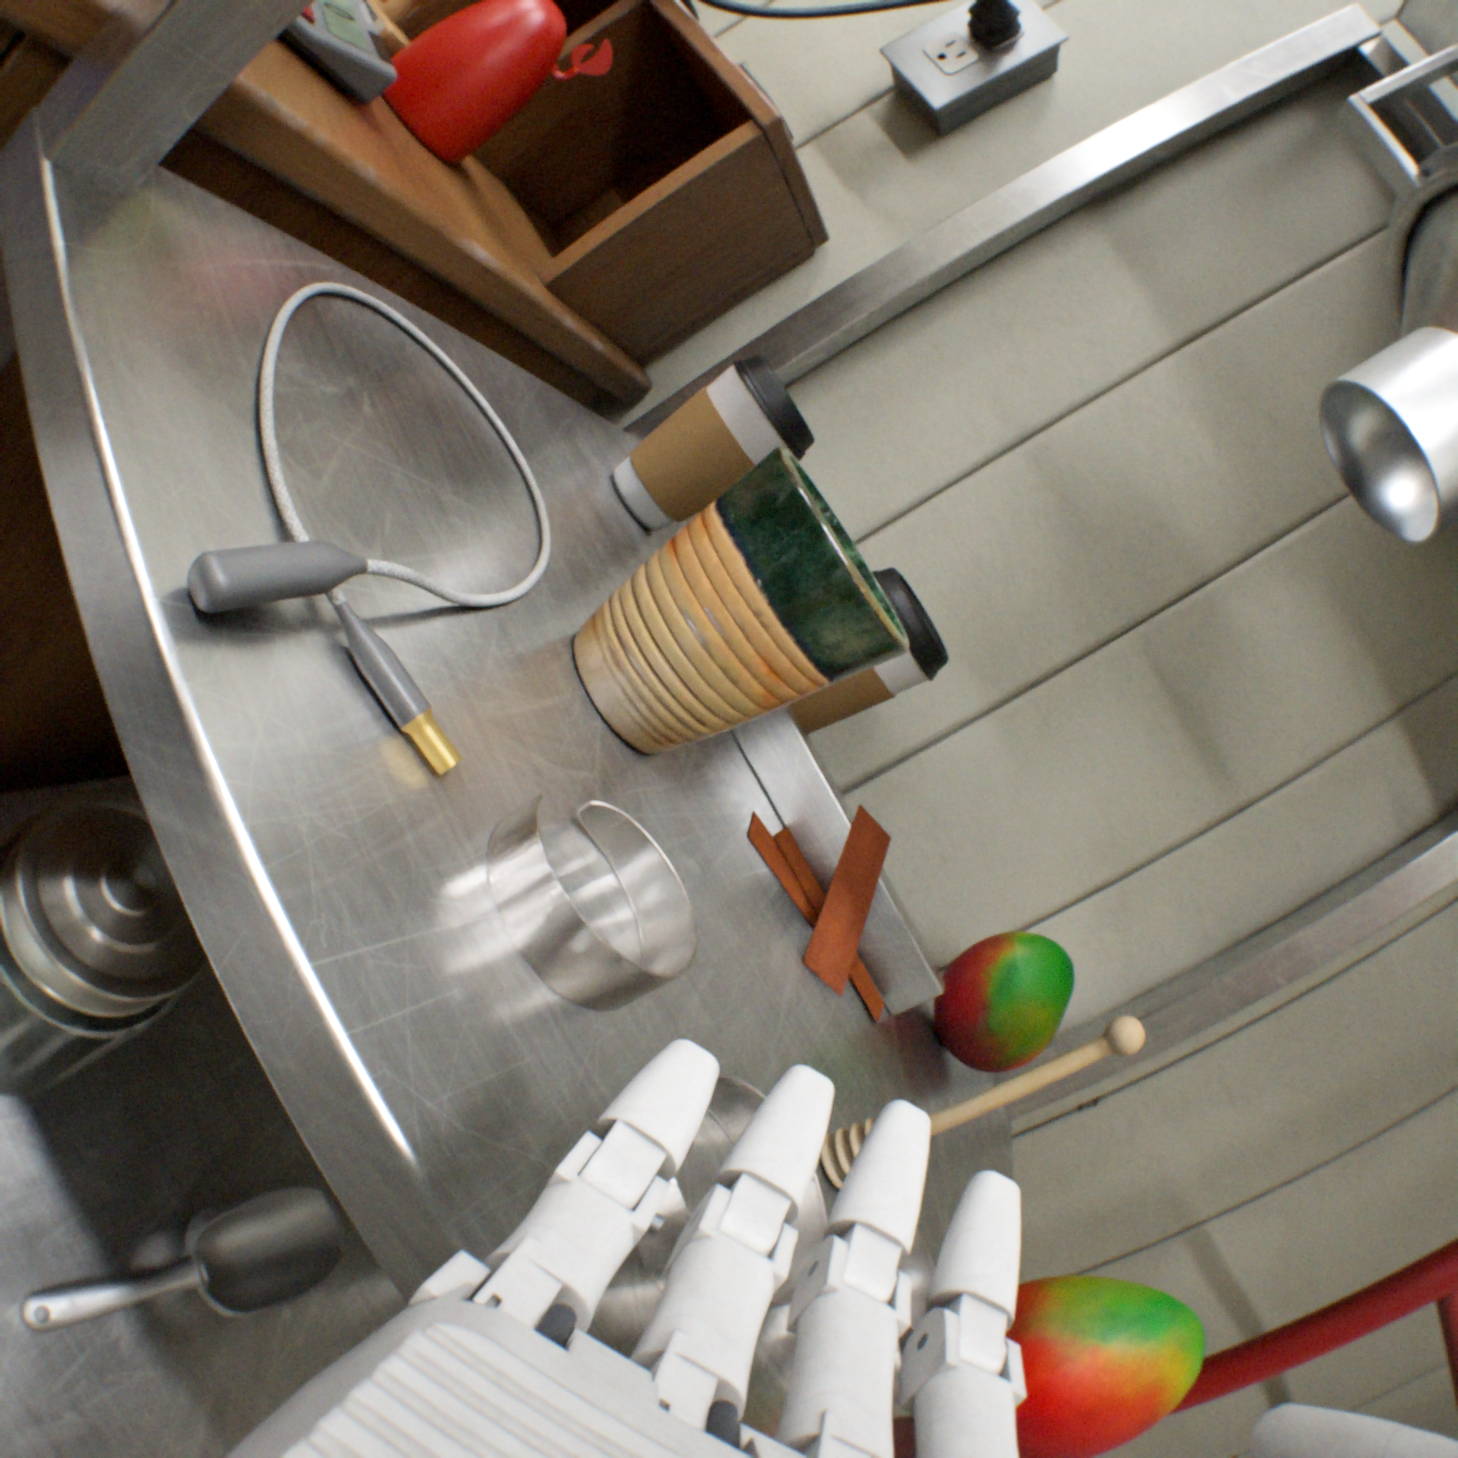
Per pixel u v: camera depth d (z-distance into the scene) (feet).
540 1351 0.188
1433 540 1.440
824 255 1.810
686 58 1.494
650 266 1.559
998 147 1.672
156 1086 1.641
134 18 0.471
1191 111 1.423
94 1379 1.107
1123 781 1.680
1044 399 1.688
